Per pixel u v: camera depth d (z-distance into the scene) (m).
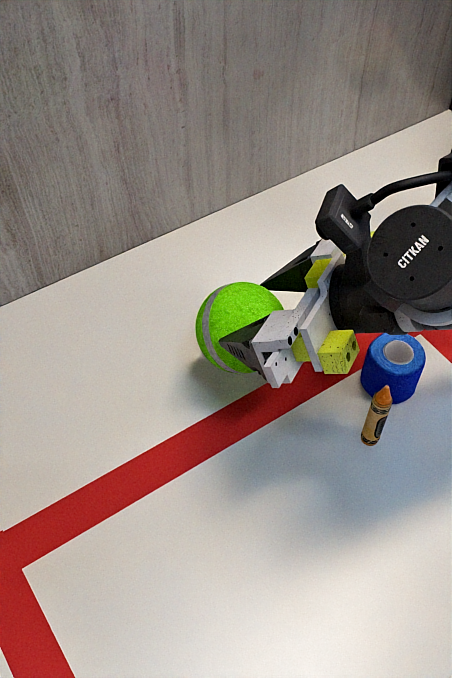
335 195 0.505
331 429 0.687
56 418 0.691
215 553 0.609
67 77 0.636
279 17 0.728
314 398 0.708
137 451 0.669
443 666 0.556
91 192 0.743
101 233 0.791
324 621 0.576
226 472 0.657
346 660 0.558
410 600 0.587
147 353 0.740
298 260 0.644
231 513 0.632
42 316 0.770
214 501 0.639
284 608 0.582
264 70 0.765
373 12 0.799
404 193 0.901
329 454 0.670
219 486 0.648
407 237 0.447
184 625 0.572
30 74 0.614
